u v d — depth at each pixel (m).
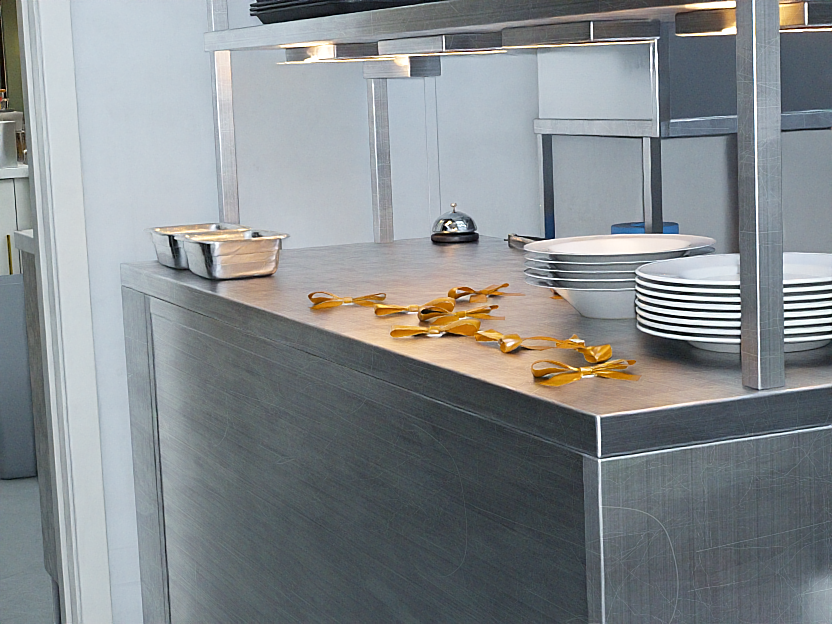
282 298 2.503
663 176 3.595
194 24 3.158
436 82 3.365
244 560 2.593
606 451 1.574
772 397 1.642
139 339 3.027
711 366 1.794
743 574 1.651
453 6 2.172
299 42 2.683
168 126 3.159
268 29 2.804
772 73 1.621
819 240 3.772
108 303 3.149
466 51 2.525
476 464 1.815
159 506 3.010
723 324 1.807
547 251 2.153
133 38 3.115
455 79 3.380
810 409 1.662
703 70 3.061
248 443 2.521
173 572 2.974
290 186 3.266
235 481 2.597
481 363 1.873
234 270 2.759
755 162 1.625
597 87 3.214
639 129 3.093
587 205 3.530
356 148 3.312
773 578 1.666
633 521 1.594
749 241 1.645
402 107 3.342
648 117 3.062
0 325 5.420
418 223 3.382
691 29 1.907
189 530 2.856
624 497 1.588
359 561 2.155
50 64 3.047
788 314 1.792
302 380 2.283
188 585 2.894
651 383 1.713
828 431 1.673
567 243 2.258
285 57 3.235
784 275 1.967
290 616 2.421
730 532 1.640
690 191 3.626
